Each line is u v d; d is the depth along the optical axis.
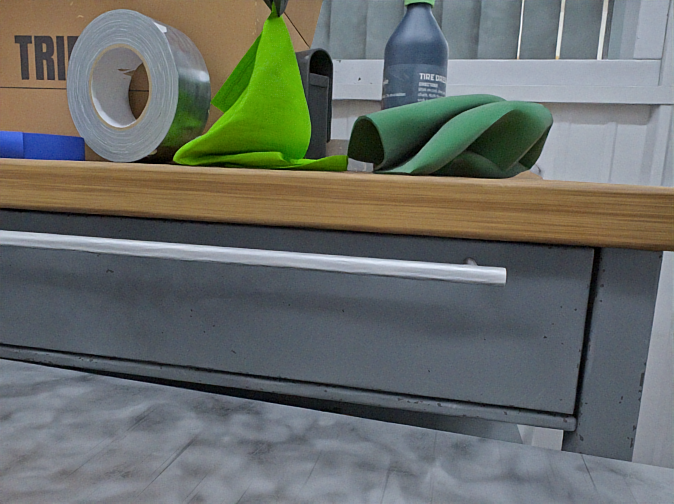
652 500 0.245
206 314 0.414
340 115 0.961
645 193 0.311
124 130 0.501
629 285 0.349
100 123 0.513
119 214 0.387
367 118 0.395
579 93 0.855
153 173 0.374
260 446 0.278
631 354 0.356
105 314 0.433
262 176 0.358
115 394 0.333
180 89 0.472
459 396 0.383
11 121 0.590
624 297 0.351
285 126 0.420
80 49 0.510
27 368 0.367
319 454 0.273
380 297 0.383
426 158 0.383
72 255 0.431
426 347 0.382
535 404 0.373
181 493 0.236
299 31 0.756
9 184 0.400
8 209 0.439
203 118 0.513
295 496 0.237
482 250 0.363
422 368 0.385
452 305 0.373
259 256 0.351
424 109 0.405
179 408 0.317
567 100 0.861
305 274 0.392
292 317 0.400
